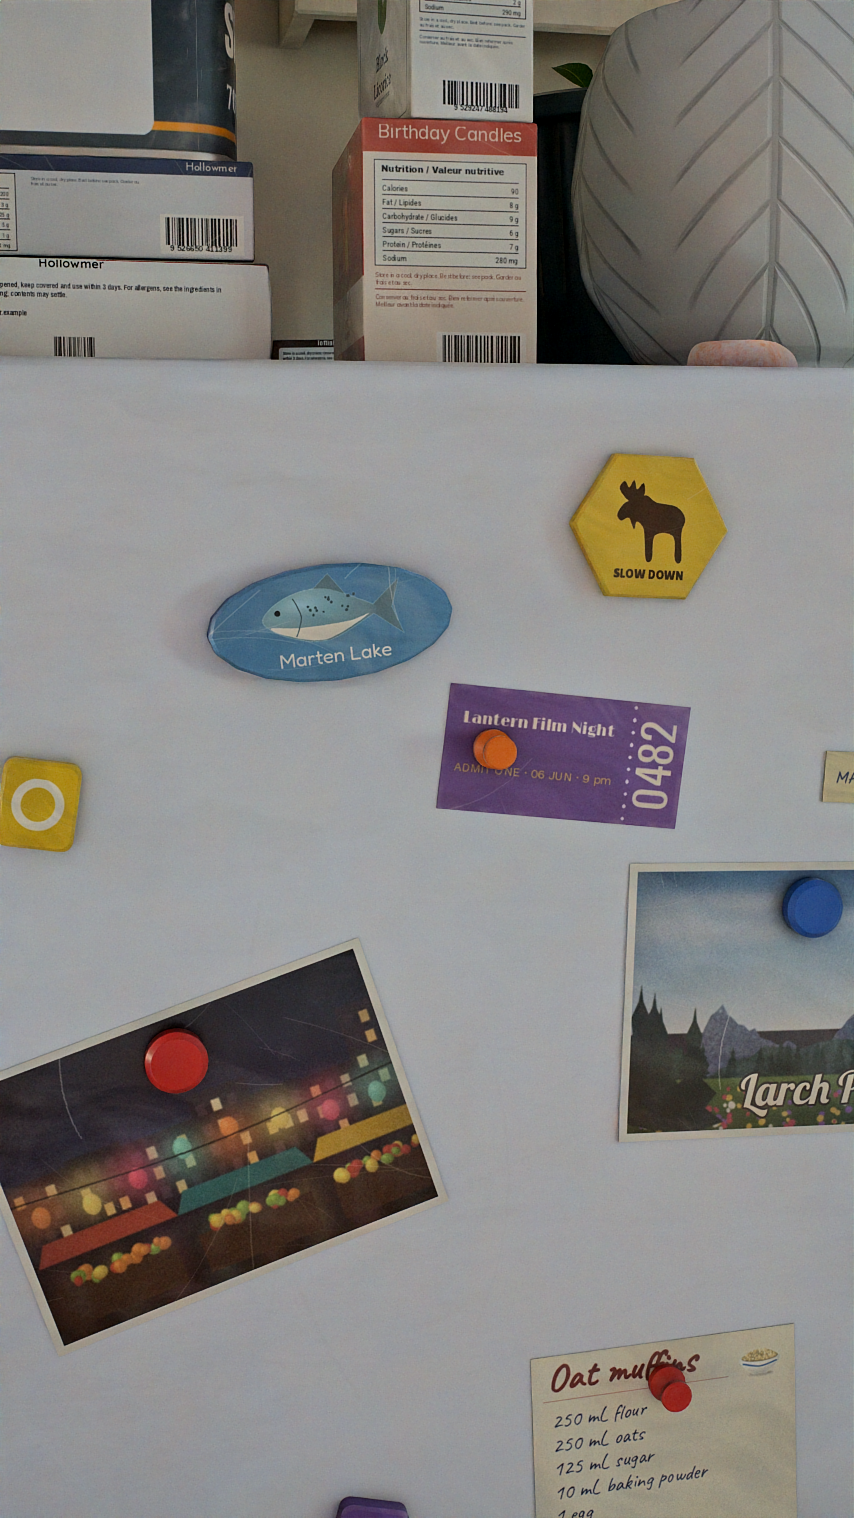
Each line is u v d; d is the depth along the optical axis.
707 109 0.878
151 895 0.613
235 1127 0.628
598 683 0.636
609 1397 0.671
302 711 0.616
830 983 0.669
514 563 0.625
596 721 0.637
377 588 0.607
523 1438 0.666
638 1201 0.664
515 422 0.619
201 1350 0.636
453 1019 0.640
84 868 0.607
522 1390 0.663
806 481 0.643
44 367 0.587
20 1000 0.608
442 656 0.623
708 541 0.632
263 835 0.618
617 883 0.647
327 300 1.369
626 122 0.908
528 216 0.700
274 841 0.619
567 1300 0.663
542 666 0.631
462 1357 0.657
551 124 1.093
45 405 0.586
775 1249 0.678
